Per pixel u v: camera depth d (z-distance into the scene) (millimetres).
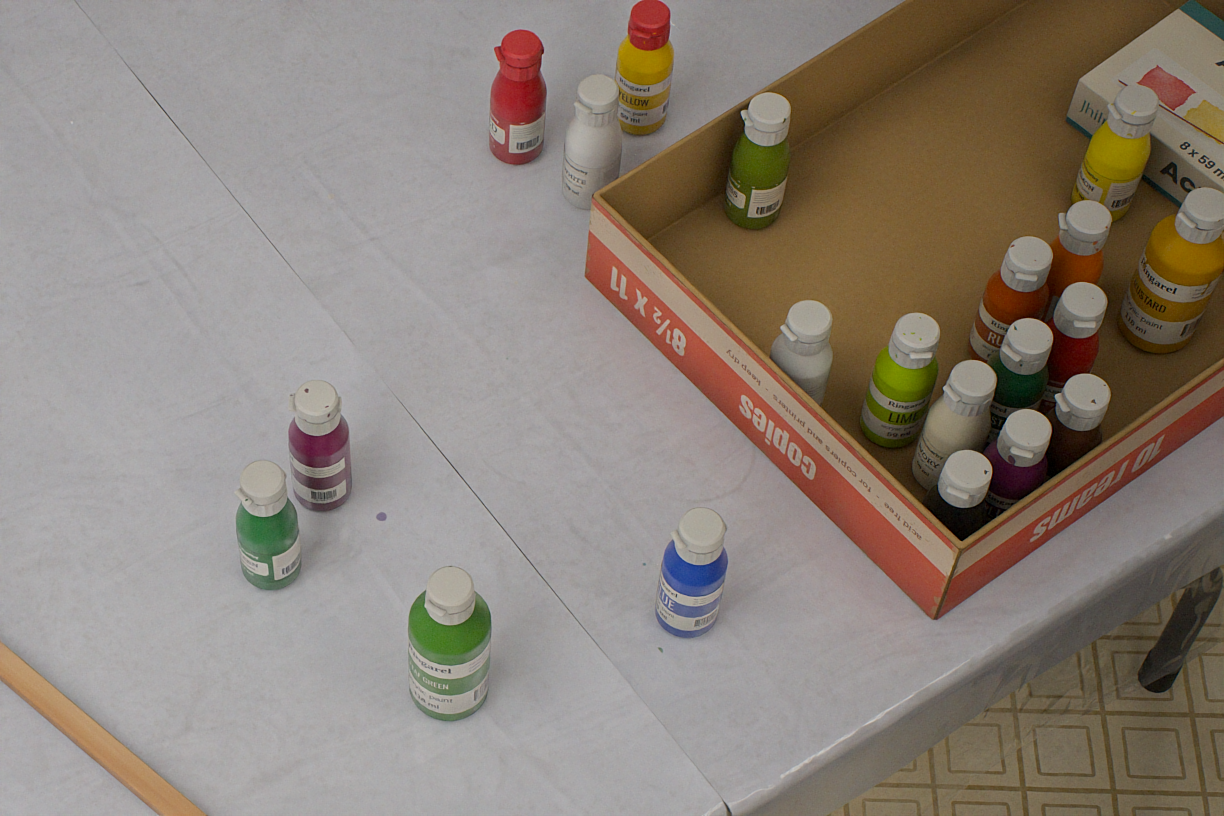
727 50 1591
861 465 1332
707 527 1287
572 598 1382
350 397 1464
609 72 1587
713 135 1463
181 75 1607
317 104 1587
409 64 1601
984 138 1534
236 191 1551
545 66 1593
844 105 1540
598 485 1422
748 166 1458
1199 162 1464
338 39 1616
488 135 1565
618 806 1314
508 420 1449
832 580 1379
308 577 1401
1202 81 1496
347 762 1337
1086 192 1477
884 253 1492
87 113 1595
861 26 1595
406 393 1462
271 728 1351
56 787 1340
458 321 1489
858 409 1433
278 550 1356
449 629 1270
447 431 1446
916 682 1343
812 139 1542
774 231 1506
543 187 1540
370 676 1365
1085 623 1408
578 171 1495
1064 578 1371
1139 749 2119
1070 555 1379
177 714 1359
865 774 1380
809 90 1496
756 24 1601
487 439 1443
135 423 1464
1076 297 1346
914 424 1396
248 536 1349
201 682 1369
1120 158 1441
